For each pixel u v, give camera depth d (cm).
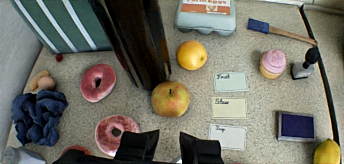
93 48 51.7
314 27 50.4
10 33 45.7
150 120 42.2
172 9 58.1
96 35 46.9
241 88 43.4
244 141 37.7
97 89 44.7
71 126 43.0
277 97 41.5
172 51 50.4
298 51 46.8
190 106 42.8
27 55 53.8
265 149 36.5
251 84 43.8
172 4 59.3
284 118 37.7
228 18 45.3
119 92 46.2
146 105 43.9
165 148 38.9
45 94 44.0
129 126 39.2
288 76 43.7
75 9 39.3
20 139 38.5
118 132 41.5
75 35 47.0
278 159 35.1
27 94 42.7
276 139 37.1
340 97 39.2
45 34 46.4
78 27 44.3
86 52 53.5
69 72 50.7
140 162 10.7
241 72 45.4
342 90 39.9
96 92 44.3
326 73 42.8
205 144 15.0
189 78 46.2
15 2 36.3
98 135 39.1
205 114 41.6
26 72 53.8
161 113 38.5
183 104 37.9
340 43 46.8
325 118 37.4
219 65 47.1
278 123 37.7
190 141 17.4
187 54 42.0
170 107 37.4
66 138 41.6
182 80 46.1
